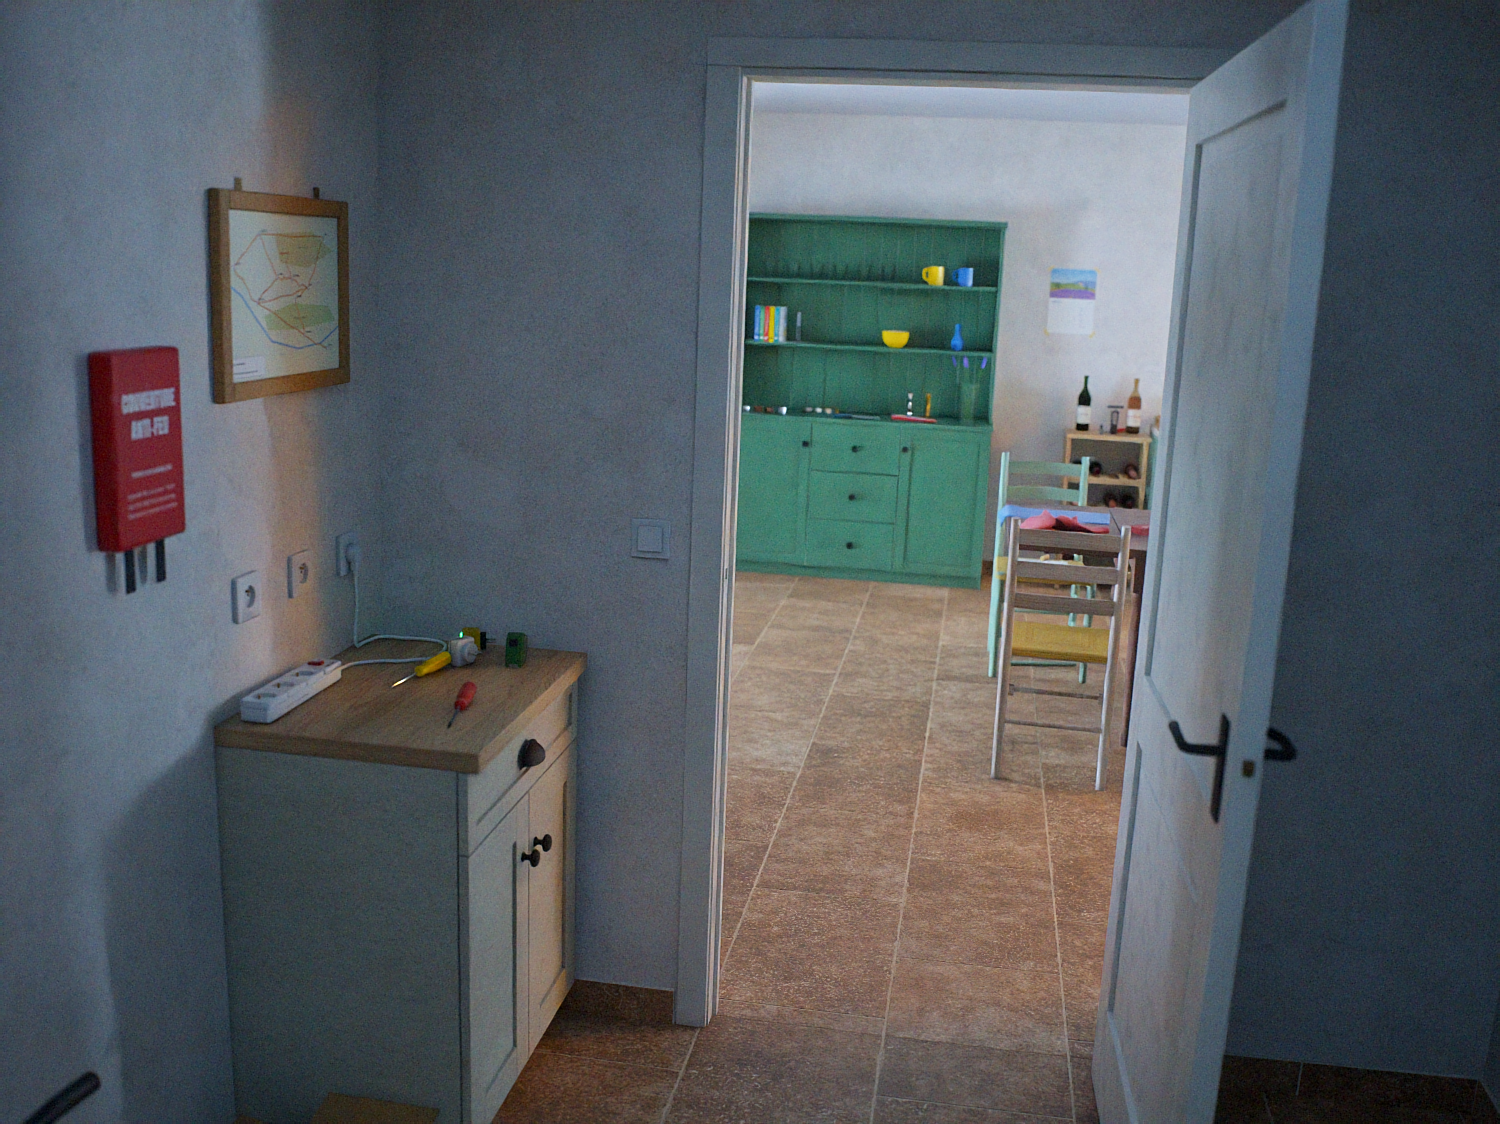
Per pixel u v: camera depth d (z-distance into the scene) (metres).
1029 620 6.888
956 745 5.013
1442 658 2.669
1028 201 7.484
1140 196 7.384
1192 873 2.123
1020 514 5.451
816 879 3.862
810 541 7.585
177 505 2.124
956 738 5.089
